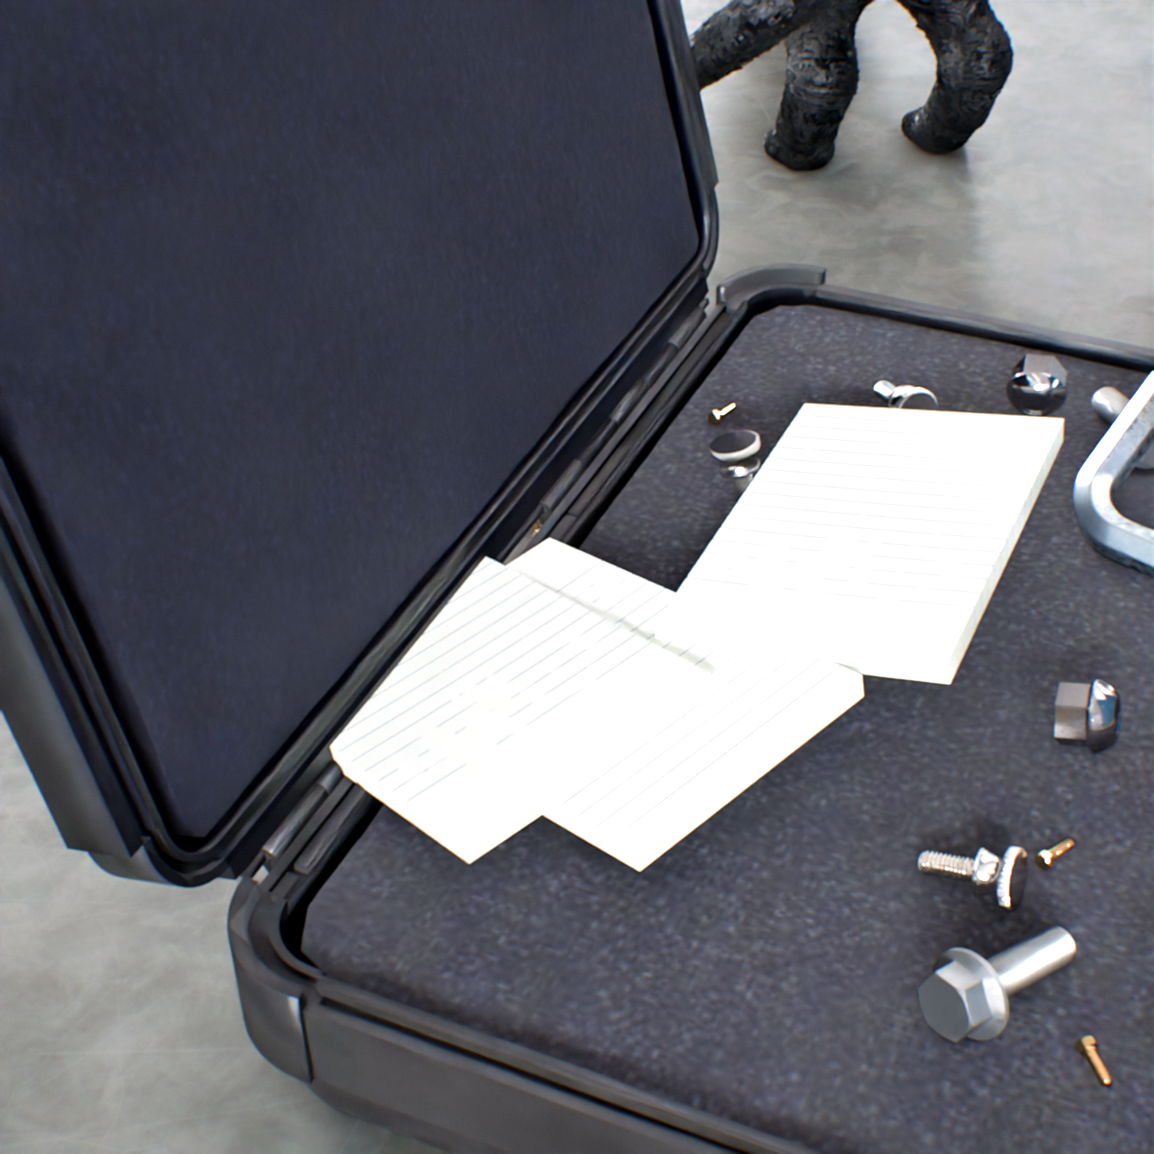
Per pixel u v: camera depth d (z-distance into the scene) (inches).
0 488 20.35
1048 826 24.85
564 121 30.56
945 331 34.47
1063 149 46.67
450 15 27.56
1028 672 27.21
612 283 32.17
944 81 44.75
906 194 45.01
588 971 23.13
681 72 33.83
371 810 25.42
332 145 25.29
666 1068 21.98
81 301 21.39
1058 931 22.84
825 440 29.68
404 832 24.99
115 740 22.02
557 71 30.32
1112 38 51.81
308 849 24.46
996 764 25.76
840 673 25.05
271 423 24.42
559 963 23.24
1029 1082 21.72
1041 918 23.62
